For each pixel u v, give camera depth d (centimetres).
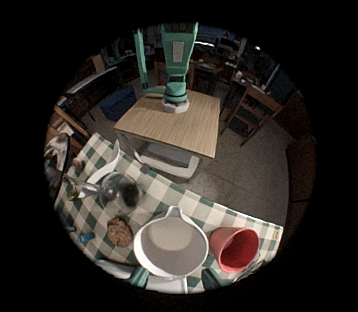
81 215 17.0
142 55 29.8
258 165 116.6
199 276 13.1
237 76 77.5
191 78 70.8
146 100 58.3
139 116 50.4
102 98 168.3
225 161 115.0
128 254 15.0
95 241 14.4
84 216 17.2
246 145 130.4
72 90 68.3
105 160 26.6
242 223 21.0
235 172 109.3
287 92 113.7
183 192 24.8
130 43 129.4
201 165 52.8
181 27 7.3
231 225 20.9
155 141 45.9
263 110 203.8
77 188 20.6
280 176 110.9
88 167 24.6
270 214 83.5
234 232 12.8
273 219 79.6
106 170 15.4
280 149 139.5
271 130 163.0
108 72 100.7
